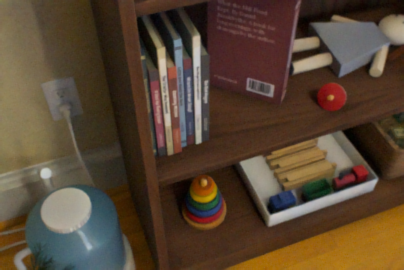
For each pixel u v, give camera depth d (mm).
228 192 1226
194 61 730
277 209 1150
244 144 873
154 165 780
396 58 1029
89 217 955
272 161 1255
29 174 1193
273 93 923
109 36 732
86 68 1038
